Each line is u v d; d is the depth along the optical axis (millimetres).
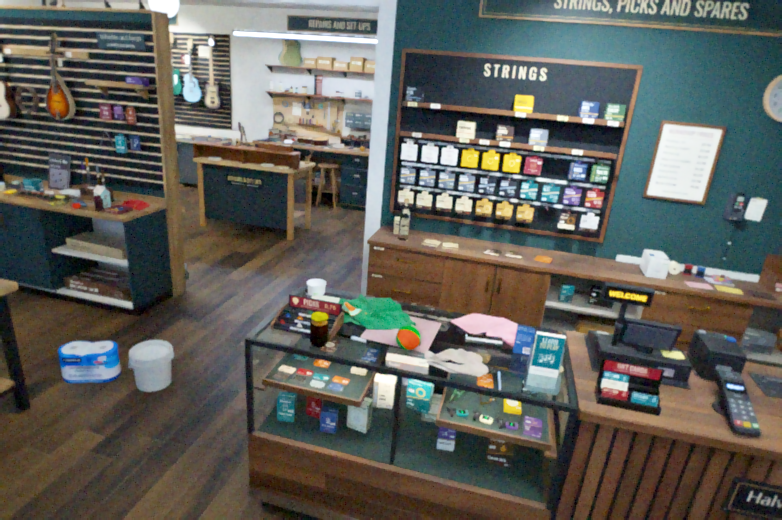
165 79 3811
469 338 2070
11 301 4064
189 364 3417
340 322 2106
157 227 4032
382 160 3665
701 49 2933
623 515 1789
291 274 5079
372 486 2062
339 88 7704
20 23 3903
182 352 3552
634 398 1710
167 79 3833
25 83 4072
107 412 2881
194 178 8202
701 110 3034
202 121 8474
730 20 2838
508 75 3241
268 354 3619
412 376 1839
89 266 4389
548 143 3310
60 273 4097
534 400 1741
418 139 3524
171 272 4289
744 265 3248
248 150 5831
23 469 2426
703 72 2968
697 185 3163
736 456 1607
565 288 3322
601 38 3053
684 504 1711
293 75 7827
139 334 3738
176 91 8285
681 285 3067
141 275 3934
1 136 4318
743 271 3261
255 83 8032
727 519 1692
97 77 3875
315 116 7931
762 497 1619
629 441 1690
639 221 3335
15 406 2852
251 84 8055
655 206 3279
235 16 7765
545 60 3149
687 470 1668
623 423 1657
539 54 3173
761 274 3221
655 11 2922
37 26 3871
